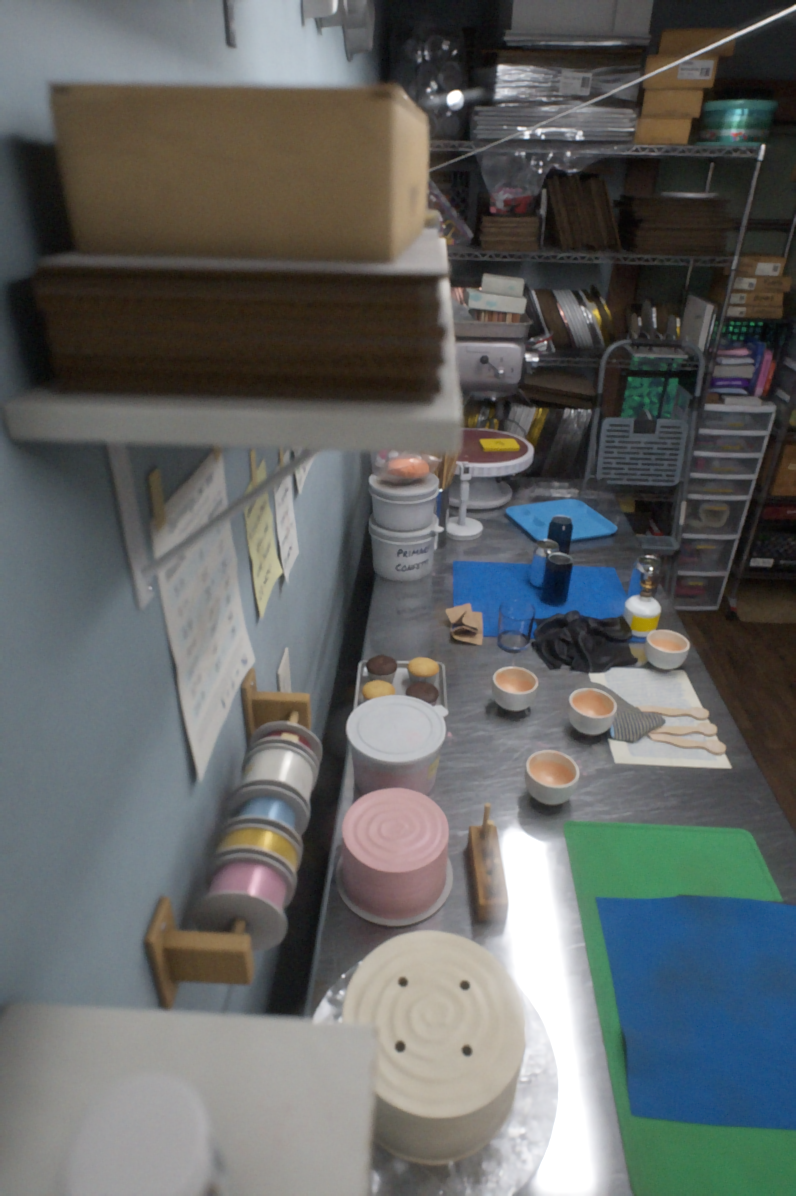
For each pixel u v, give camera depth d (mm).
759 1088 841
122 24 489
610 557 2007
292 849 717
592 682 1507
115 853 532
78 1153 252
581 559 1993
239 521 849
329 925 1016
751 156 2461
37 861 422
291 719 900
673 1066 857
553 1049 866
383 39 2577
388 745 1175
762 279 2855
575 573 1914
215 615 754
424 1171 758
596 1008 922
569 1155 783
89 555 472
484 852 1078
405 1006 809
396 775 1166
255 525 925
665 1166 774
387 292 350
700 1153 785
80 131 351
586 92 2404
